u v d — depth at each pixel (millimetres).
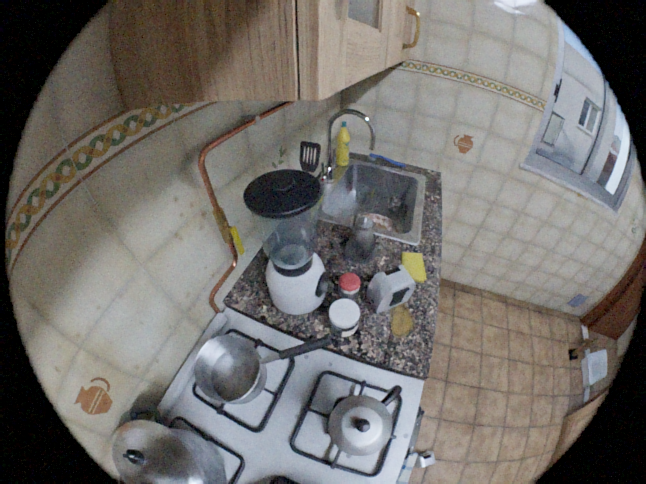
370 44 252
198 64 172
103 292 291
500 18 547
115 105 233
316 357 555
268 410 457
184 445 257
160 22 141
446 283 1737
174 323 480
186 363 494
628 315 801
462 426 998
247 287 691
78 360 230
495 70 735
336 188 1085
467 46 720
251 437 408
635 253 693
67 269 219
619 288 882
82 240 242
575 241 1038
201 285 554
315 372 528
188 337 537
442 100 945
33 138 111
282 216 377
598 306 1131
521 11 453
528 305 1537
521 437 836
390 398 314
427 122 1052
